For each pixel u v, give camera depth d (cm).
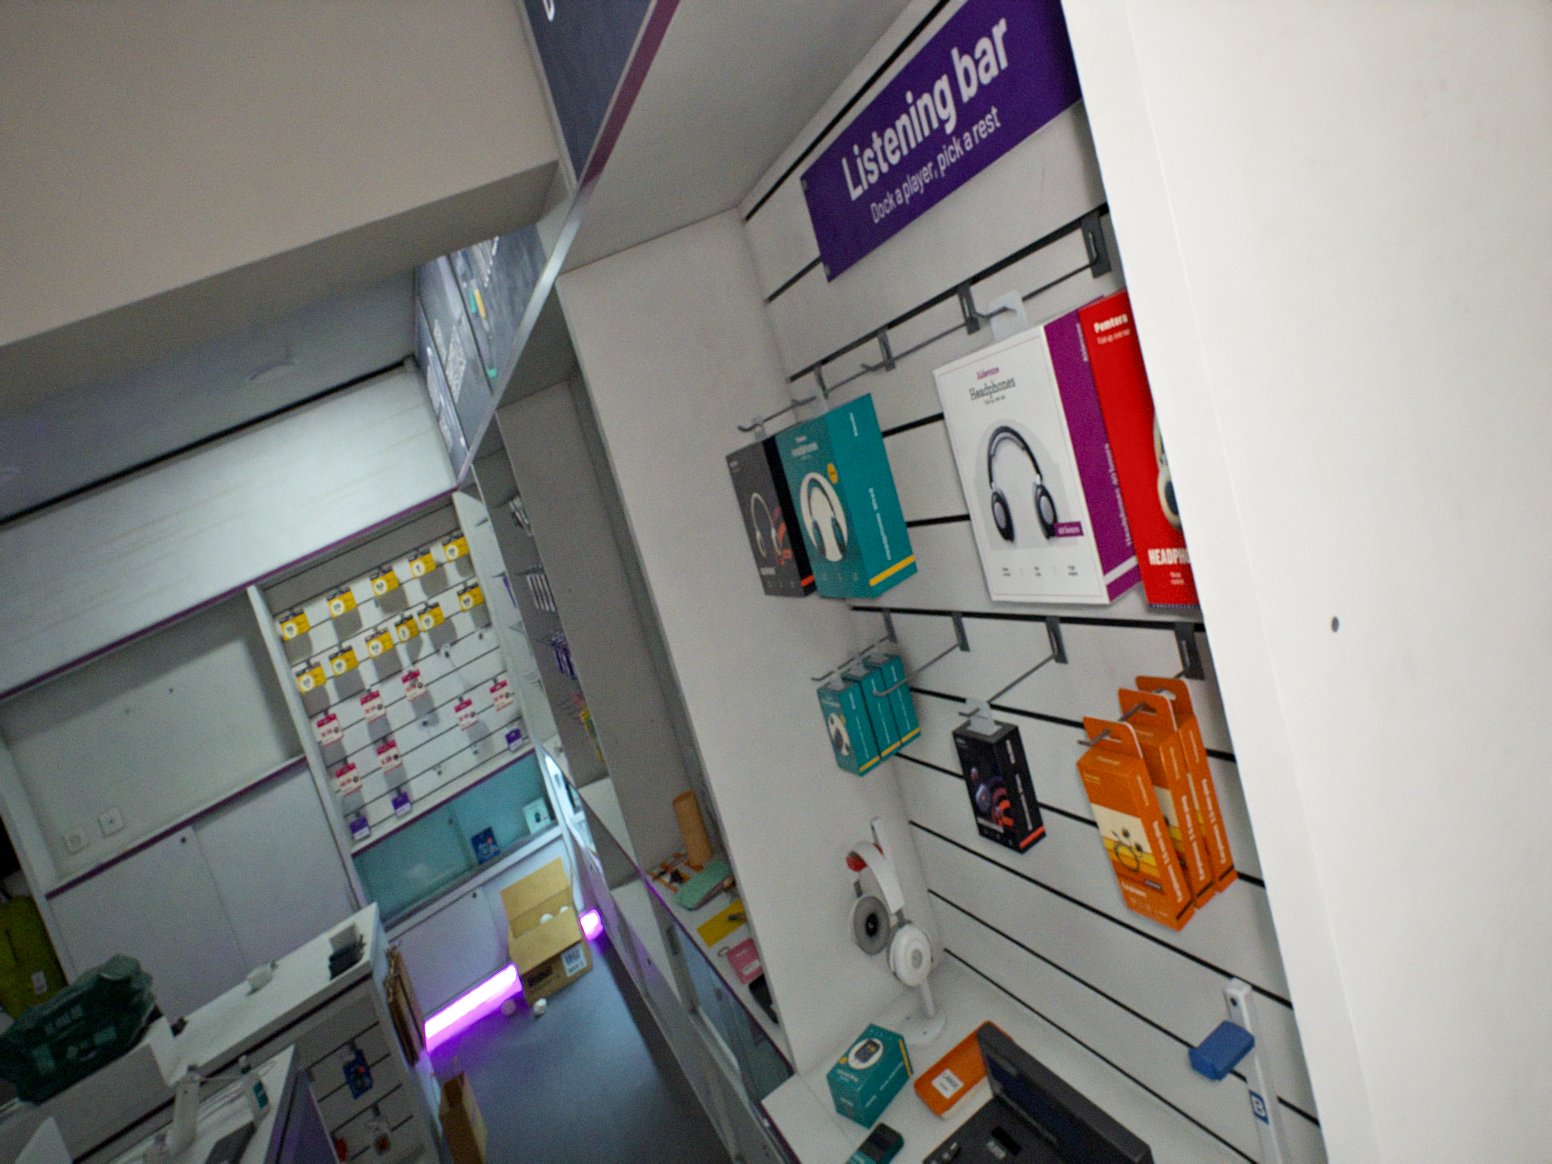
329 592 485.8
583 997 455.7
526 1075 413.8
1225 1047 88.9
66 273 103.7
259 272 115.0
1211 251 41.9
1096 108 42.9
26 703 434.1
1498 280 50.6
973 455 90.7
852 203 124.2
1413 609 47.6
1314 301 44.7
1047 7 85.0
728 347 159.2
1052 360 76.9
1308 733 44.4
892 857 158.3
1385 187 46.8
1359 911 45.9
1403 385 47.3
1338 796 45.3
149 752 453.6
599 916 501.7
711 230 158.0
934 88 102.4
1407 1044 47.3
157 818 454.9
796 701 164.2
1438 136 48.6
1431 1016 48.1
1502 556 50.7
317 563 483.6
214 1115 262.4
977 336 110.8
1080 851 124.1
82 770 442.7
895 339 127.2
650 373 153.6
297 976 361.8
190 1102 252.1
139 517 434.4
